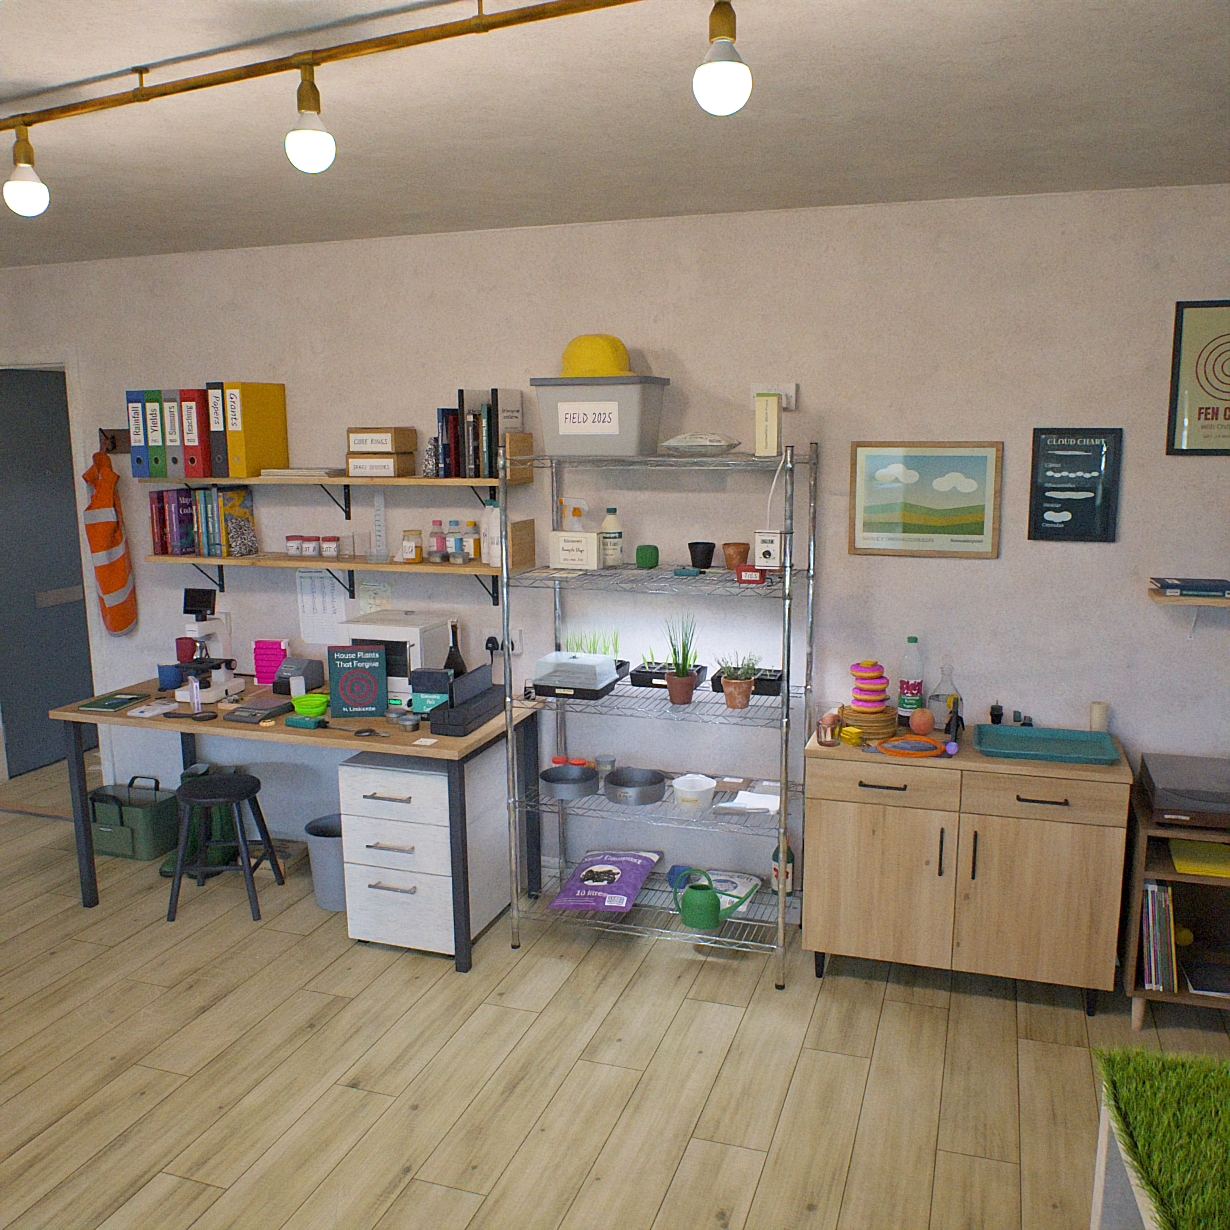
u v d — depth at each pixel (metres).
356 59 1.975
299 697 3.780
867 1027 3.157
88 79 2.053
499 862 3.840
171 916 3.859
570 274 3.702
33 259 4.241
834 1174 2.533
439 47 1.919
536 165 2.823
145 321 4.278
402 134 2.500
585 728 3.966
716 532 3.691
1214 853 3.096
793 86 2.164
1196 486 3.206
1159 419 3.207
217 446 3.952
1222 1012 3.199
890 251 3.367
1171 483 3.226
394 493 4.053
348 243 3.944
